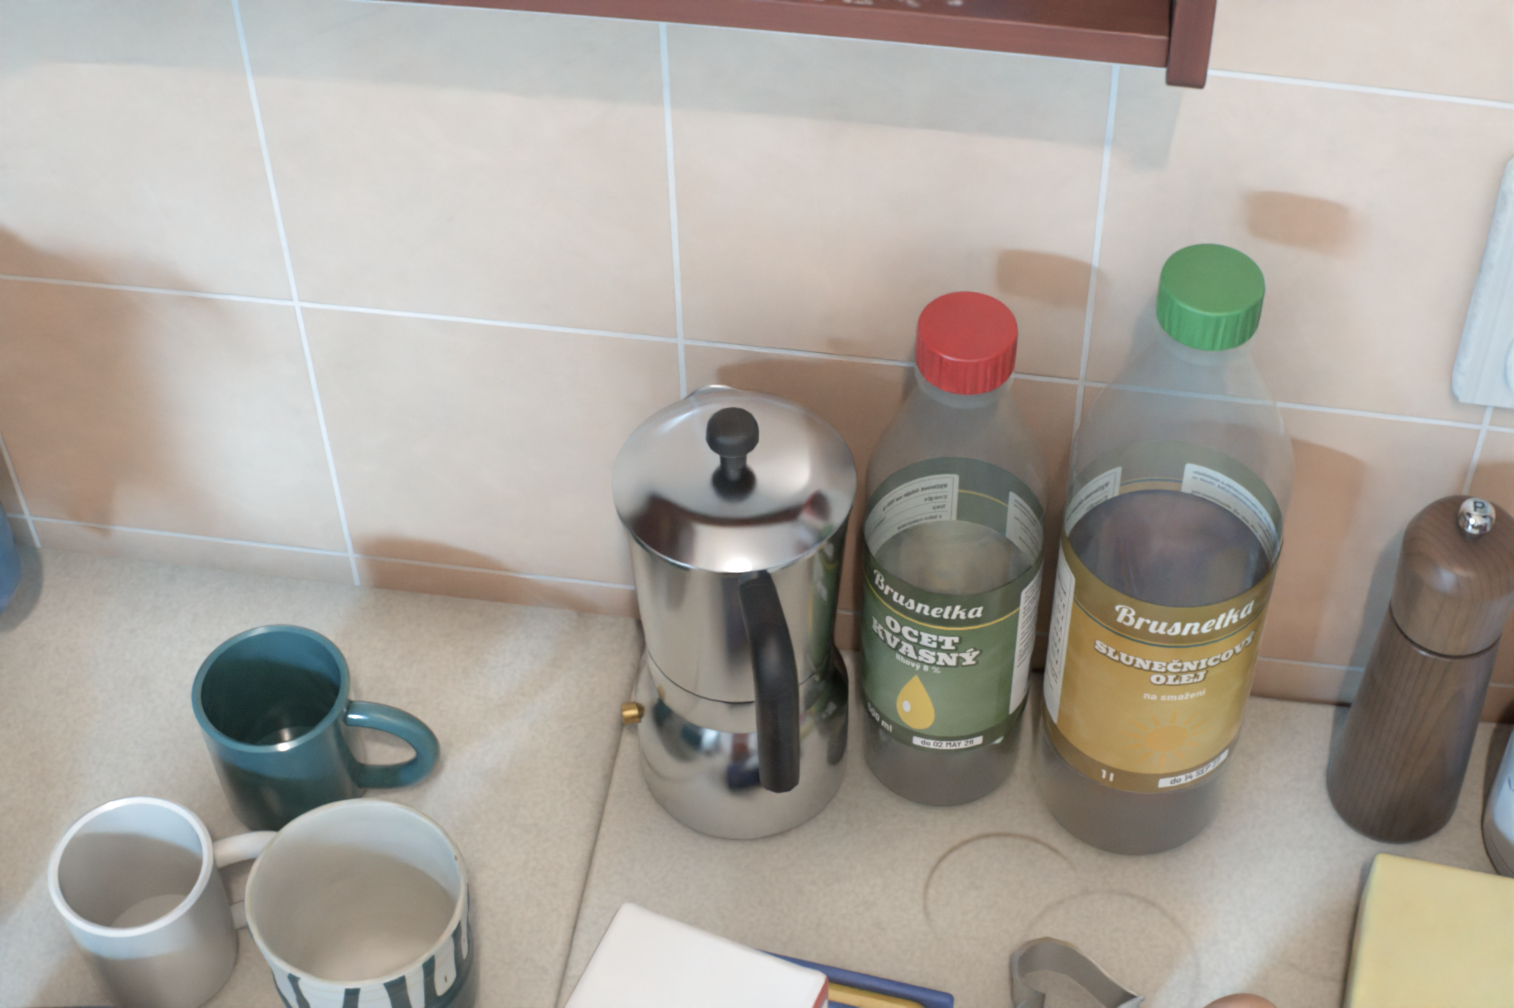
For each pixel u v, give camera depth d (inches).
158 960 35.63
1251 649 35.41
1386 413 35.57
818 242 34.88
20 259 37.75
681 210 34.83
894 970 37.49
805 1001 27.57
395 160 34.96
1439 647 35.17
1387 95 31.23
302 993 33.59
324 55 33.65
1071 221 33.80
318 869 35.53
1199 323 30.92
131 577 42.91
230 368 38.92
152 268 37.45
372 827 35.31
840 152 33.54
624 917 28.34
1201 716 35.81
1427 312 33.95
